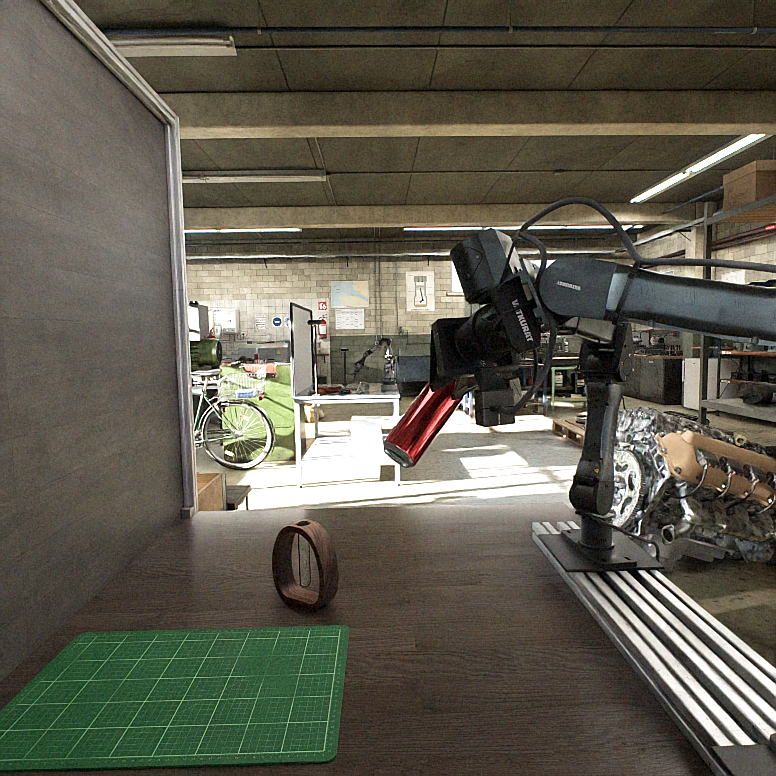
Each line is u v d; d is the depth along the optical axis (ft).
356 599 3.341
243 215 28.568
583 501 3.532
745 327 1.568
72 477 3.221
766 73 14.803
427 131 16.046
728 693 2.190
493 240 1.896
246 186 24.834
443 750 2.096
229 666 2.653
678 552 8.973
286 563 3.406
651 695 2.391
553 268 1.828
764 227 25.162
